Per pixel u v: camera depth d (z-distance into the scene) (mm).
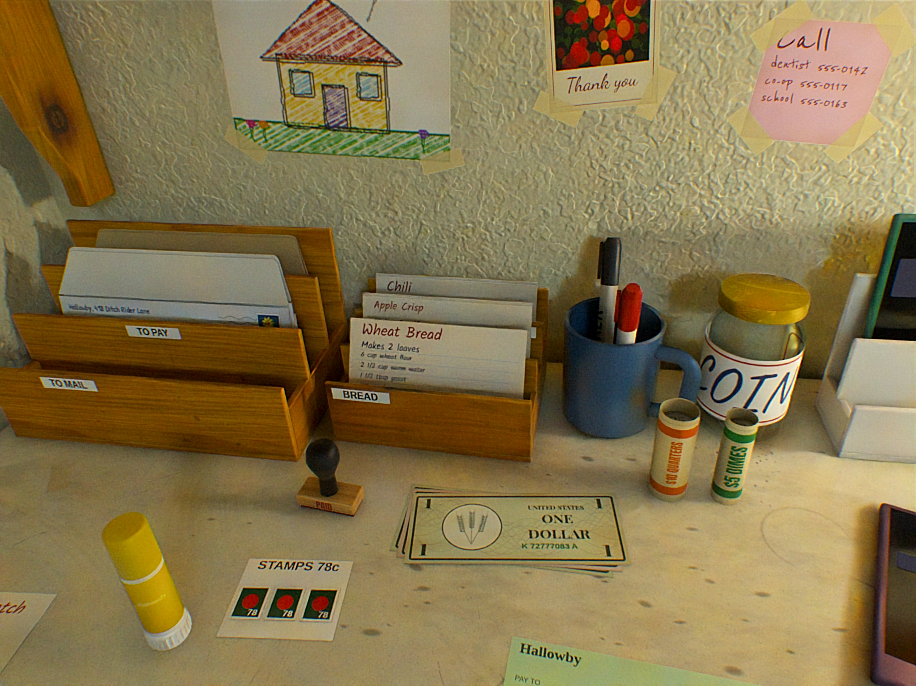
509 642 404
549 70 525
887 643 385
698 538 465
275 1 535
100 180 636
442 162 581
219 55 568
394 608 428
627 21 497
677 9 488
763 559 448
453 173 585
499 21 513
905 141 507
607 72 518
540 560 453
